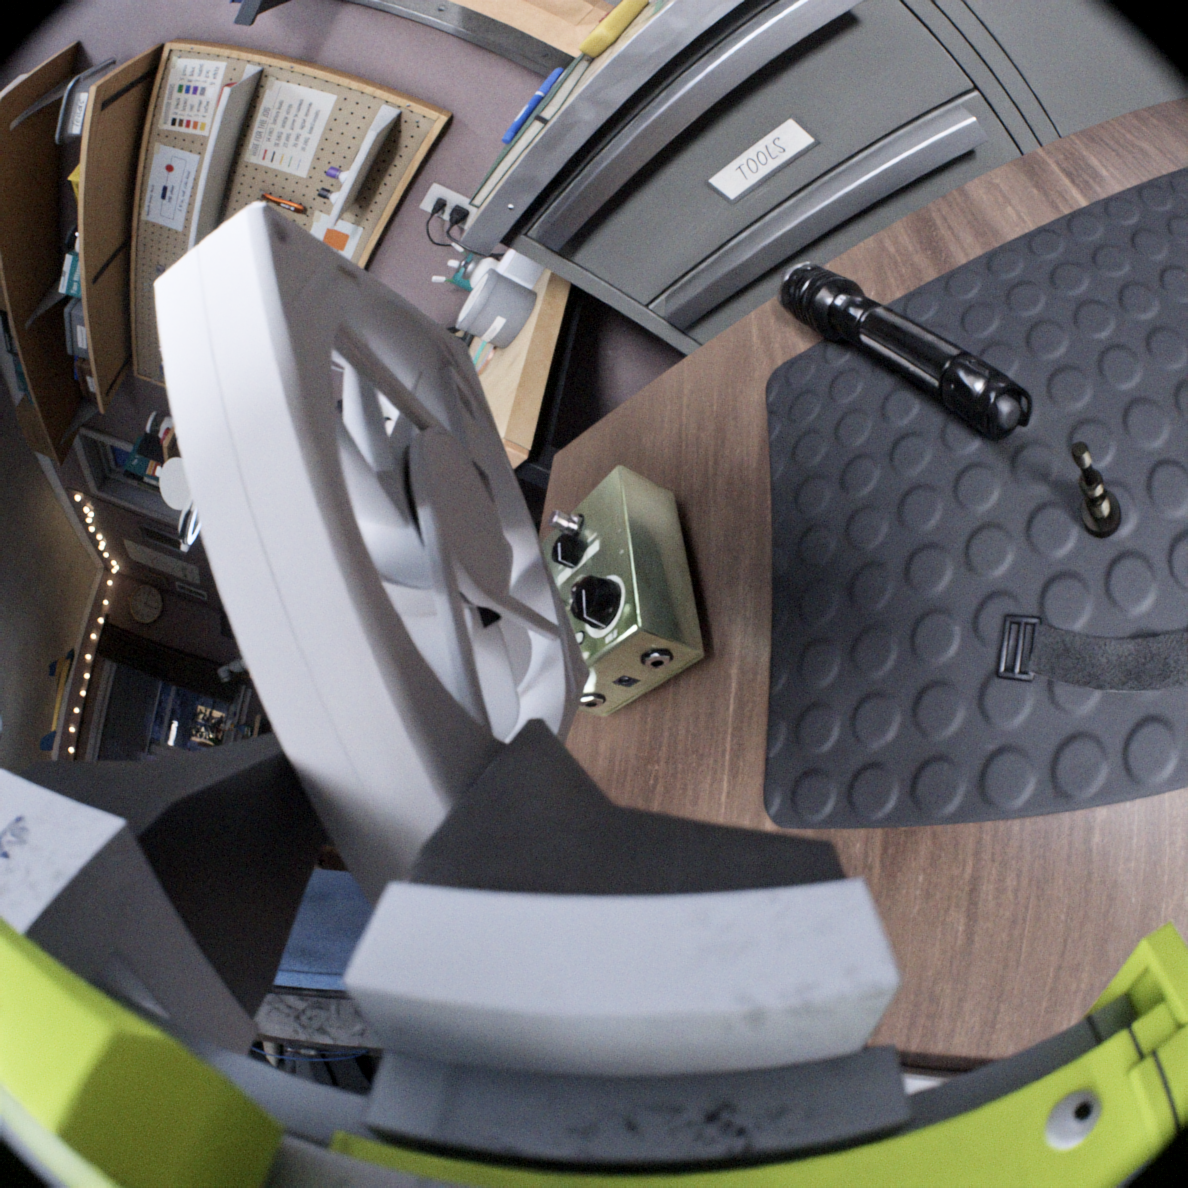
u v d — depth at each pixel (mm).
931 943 147
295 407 70
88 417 1510
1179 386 107
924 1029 132
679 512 349
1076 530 145
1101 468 138
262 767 73
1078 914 107
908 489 213
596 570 304
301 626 74
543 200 430
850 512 237
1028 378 169
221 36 439
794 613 248
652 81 304
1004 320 181
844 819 194
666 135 327
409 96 664
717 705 275
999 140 253
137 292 1027
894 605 206
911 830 173
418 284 1118
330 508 72
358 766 77
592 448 475
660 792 287
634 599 270
